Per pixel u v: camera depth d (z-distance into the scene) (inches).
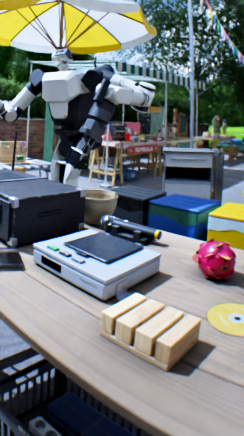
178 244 35.42
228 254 25.39
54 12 151.74
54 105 68.94
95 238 31.63
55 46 136.57
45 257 28.56
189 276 26.86
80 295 23.96
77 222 39.87
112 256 26.97
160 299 23.00
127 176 228.20
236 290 23.22
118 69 211.23
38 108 330.05
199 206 72.12
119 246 29.42
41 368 35.71
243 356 14.66
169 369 14.52
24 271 28.09
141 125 356.69
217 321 18.91
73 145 68.37
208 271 25.48
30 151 302.07
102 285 23.06
